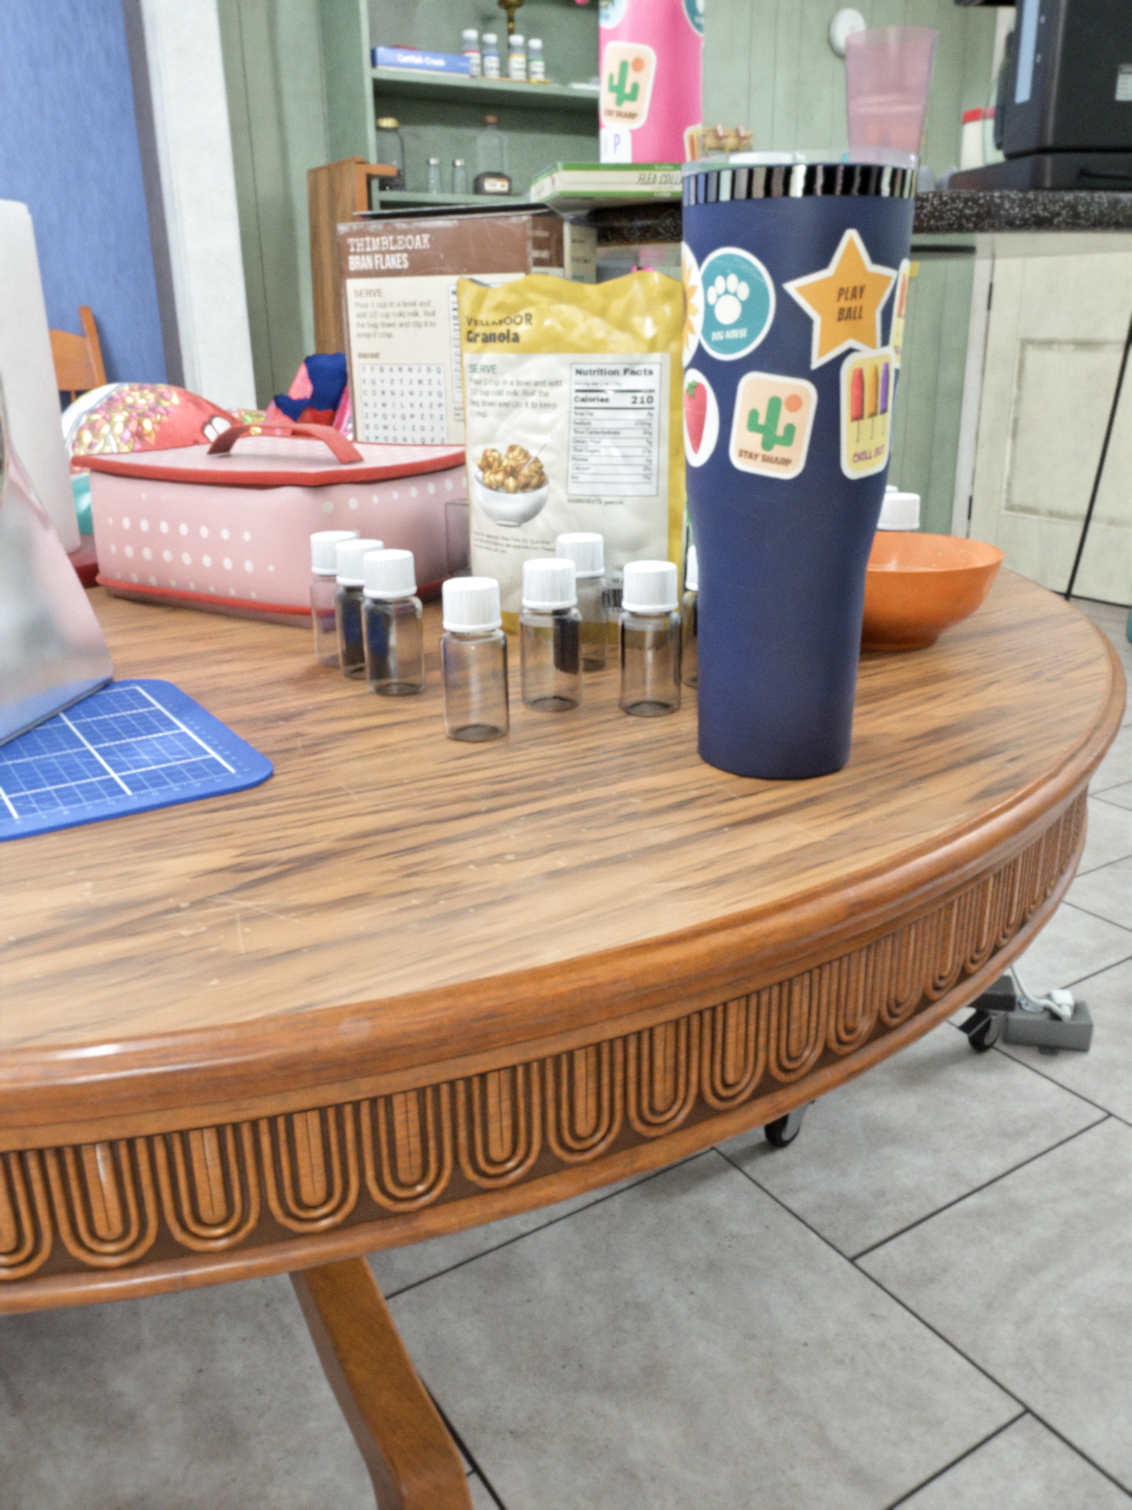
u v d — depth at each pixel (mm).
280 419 1172
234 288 2889
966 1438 1124
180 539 917
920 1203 1418
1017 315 4287
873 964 525
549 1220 1403
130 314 3050
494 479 824
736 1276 1316
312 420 1215
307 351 3314
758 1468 1098
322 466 938
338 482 856
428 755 630
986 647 810
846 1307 1273
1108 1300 1276
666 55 1185
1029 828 564
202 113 2748
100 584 994
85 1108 383
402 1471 985
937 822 537
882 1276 1313
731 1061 485
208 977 421
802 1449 1116
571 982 422
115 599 995
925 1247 1352
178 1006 404
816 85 3965
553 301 771
